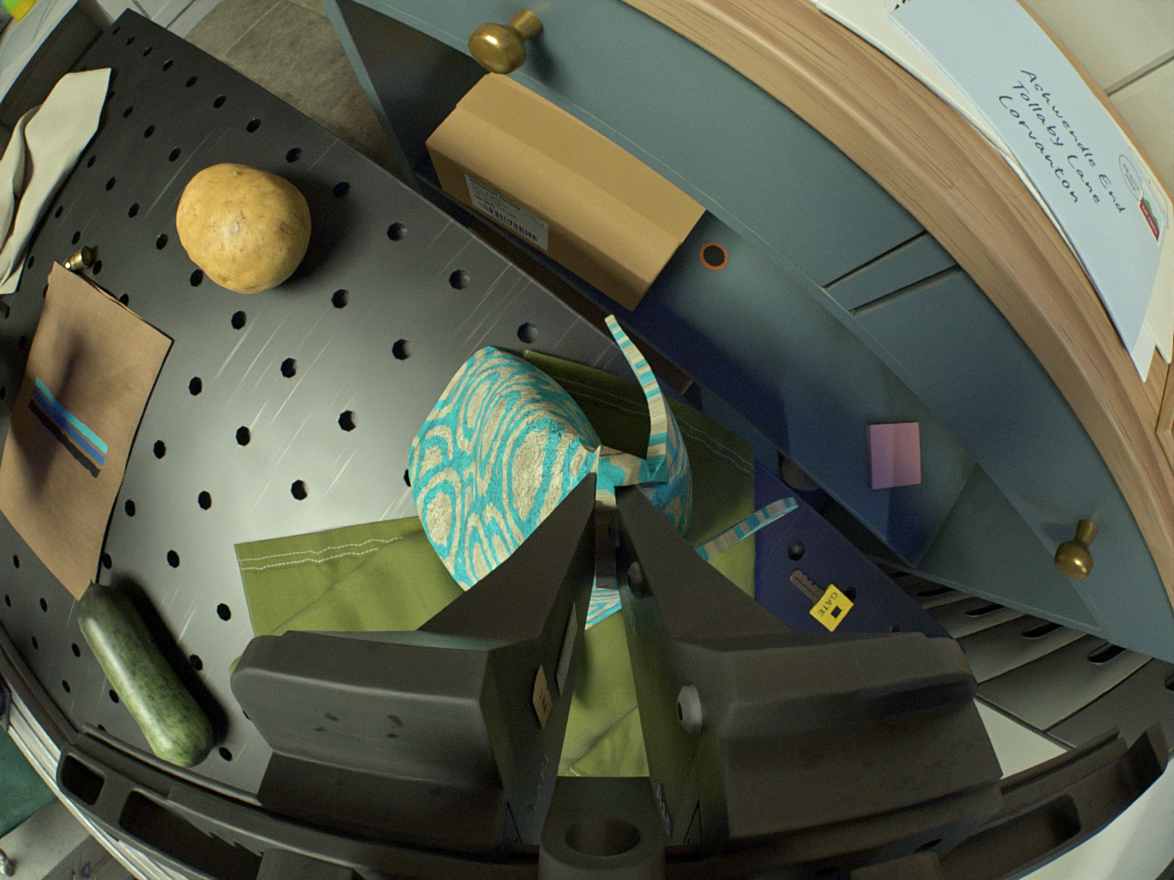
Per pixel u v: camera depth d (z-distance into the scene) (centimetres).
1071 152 14.8
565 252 57.3
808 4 14.9
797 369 64.4
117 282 30.9
